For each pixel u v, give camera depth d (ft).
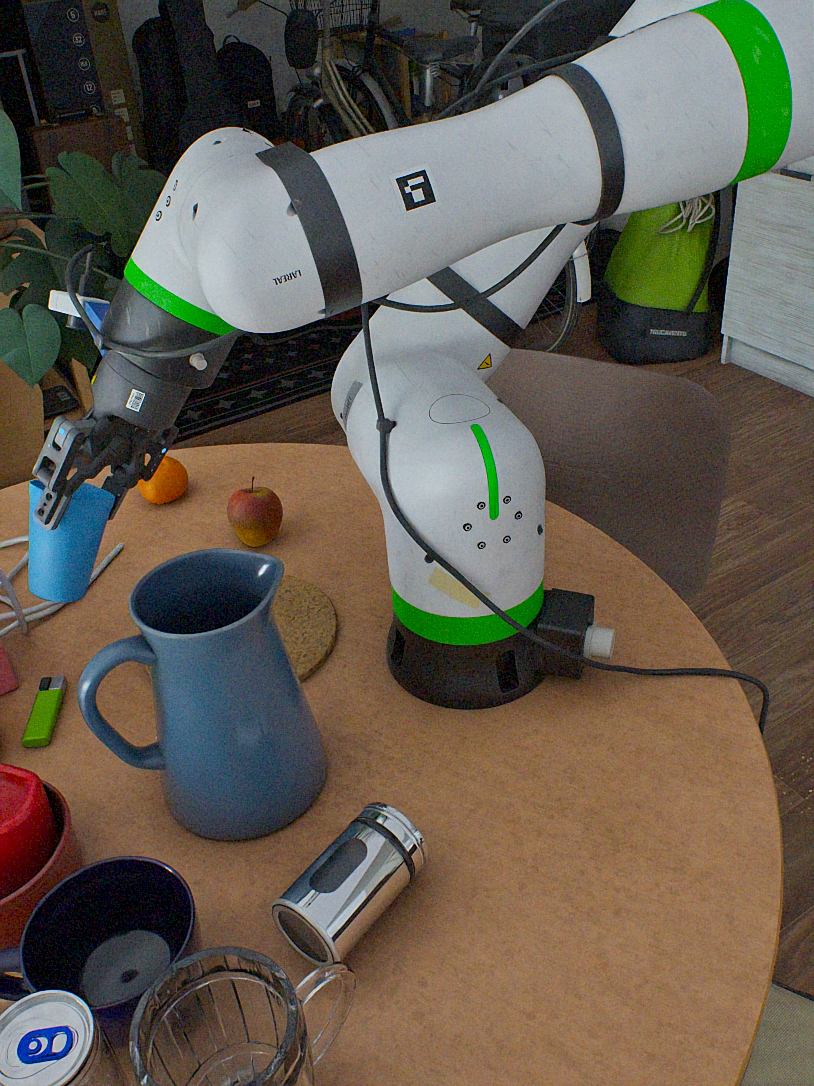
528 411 4.113
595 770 2.569
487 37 9.946
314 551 3.488
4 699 2.959
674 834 2.384
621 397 3.887
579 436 4.041
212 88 12.470
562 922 2.209
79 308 2.509
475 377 2.777
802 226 8.466
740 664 6.305
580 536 3.447
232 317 2.067
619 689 2.809
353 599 3.243
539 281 2.898
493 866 2.347
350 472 3.924
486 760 2.625
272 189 2.008
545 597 2.849
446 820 2.470
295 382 10.230
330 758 2.671
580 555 3.355
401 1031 2.027
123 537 3.651
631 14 2.733
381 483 2.602
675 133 2.103
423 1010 2.061
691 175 2.187
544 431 4.113
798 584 6.930
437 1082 1.935
